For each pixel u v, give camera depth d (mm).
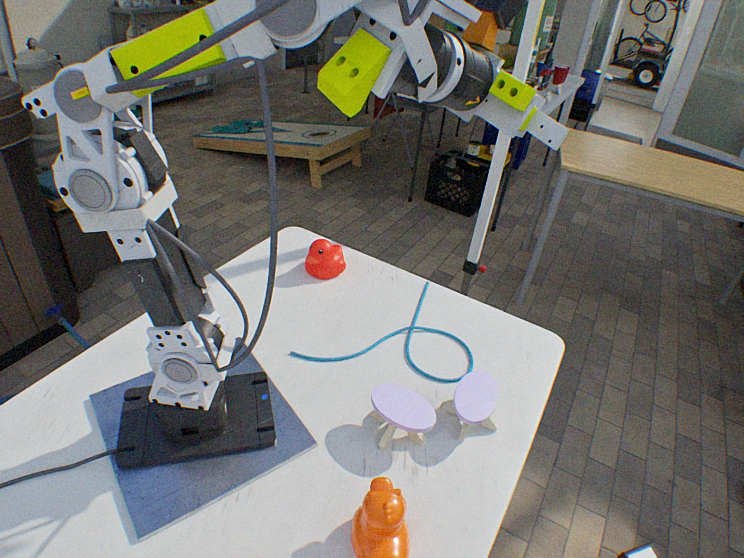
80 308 1834
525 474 1408
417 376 742
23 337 1547
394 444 632
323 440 627
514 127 380
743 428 1610
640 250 2715
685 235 2967
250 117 4086
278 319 823
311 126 3319
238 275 919
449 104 385
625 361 1881
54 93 328
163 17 4133
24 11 3072
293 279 925
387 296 908
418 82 316
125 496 518
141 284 440
